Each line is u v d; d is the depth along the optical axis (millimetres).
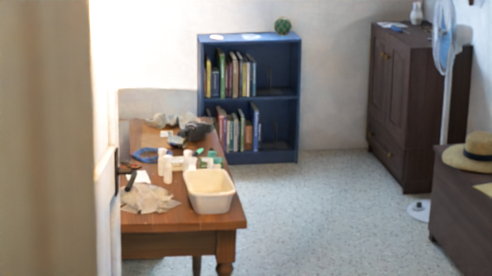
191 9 5125
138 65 5224
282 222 4207
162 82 5234
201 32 5149
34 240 248
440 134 4323
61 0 278
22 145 235
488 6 3998
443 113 4013
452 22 3932
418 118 4316
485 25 4044
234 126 5034
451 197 3546
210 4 5109
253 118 5015
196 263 3657
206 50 5149
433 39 4405
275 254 3858
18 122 231
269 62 5131
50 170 266
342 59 5107
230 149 5074
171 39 5174
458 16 4415
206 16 5126
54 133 270
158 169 2956
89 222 326
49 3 263
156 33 5174
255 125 4985
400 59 4424
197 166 3027
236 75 4929
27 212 240
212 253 2629
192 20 5138
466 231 3354
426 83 4273
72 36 294
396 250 3769
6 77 220
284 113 5189
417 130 4330
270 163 5055
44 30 257
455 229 3483
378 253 3760
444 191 3636
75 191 301
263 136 5231
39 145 252
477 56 4158
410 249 3762
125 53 5216
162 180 2913
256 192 4627
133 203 2682
